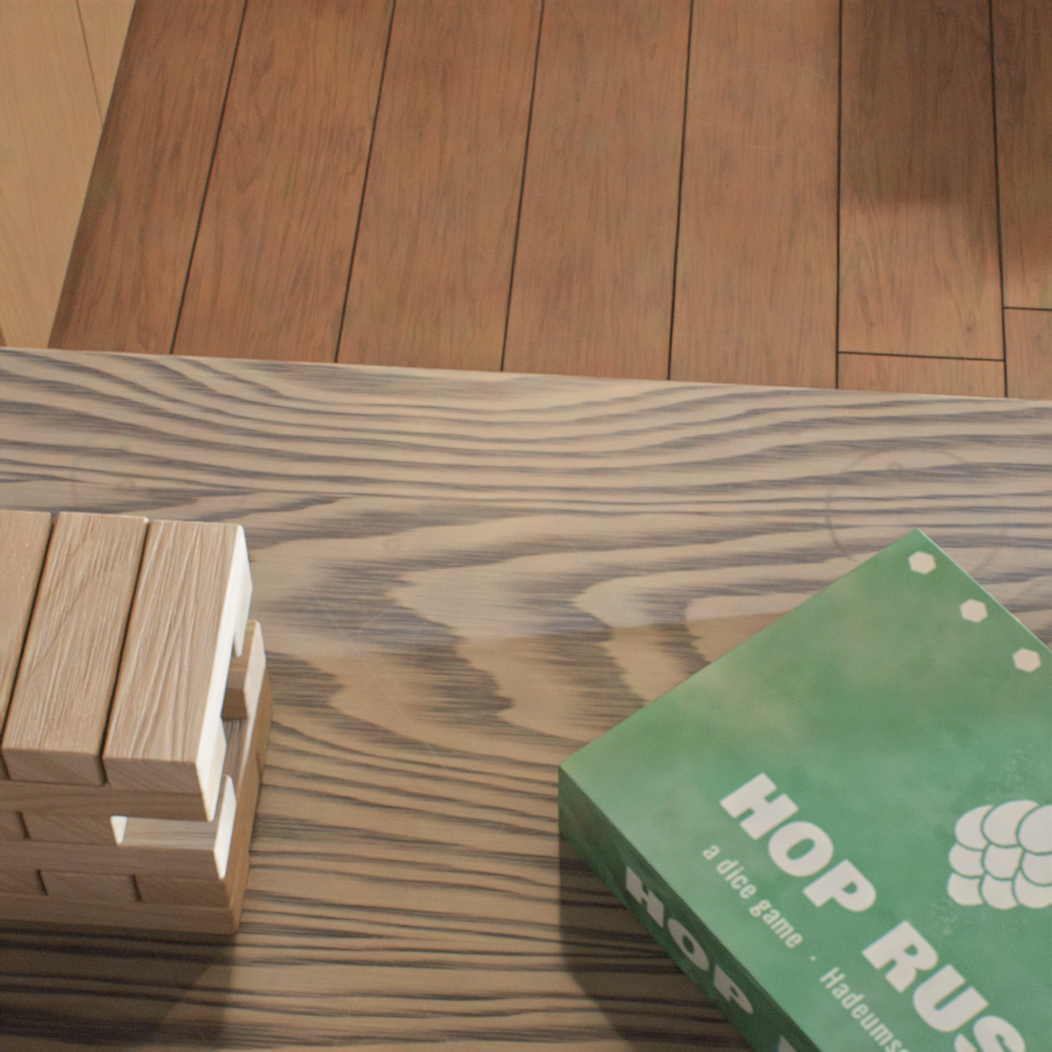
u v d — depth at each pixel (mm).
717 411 812
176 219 2247
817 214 2241
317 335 2164
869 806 683
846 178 2266
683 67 2354
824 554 778
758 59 2359
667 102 2327
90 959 699
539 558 778
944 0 2404
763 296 2184
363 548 781
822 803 684
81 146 2098
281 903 709
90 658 651
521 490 794
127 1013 689
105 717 642
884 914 664
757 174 2271
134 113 2327
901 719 699
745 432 807
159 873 678
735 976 663
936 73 2345
